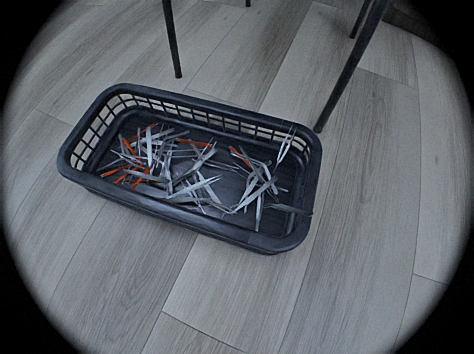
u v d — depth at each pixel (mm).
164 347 343
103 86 618
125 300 376
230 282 394
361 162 503
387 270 397
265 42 701
